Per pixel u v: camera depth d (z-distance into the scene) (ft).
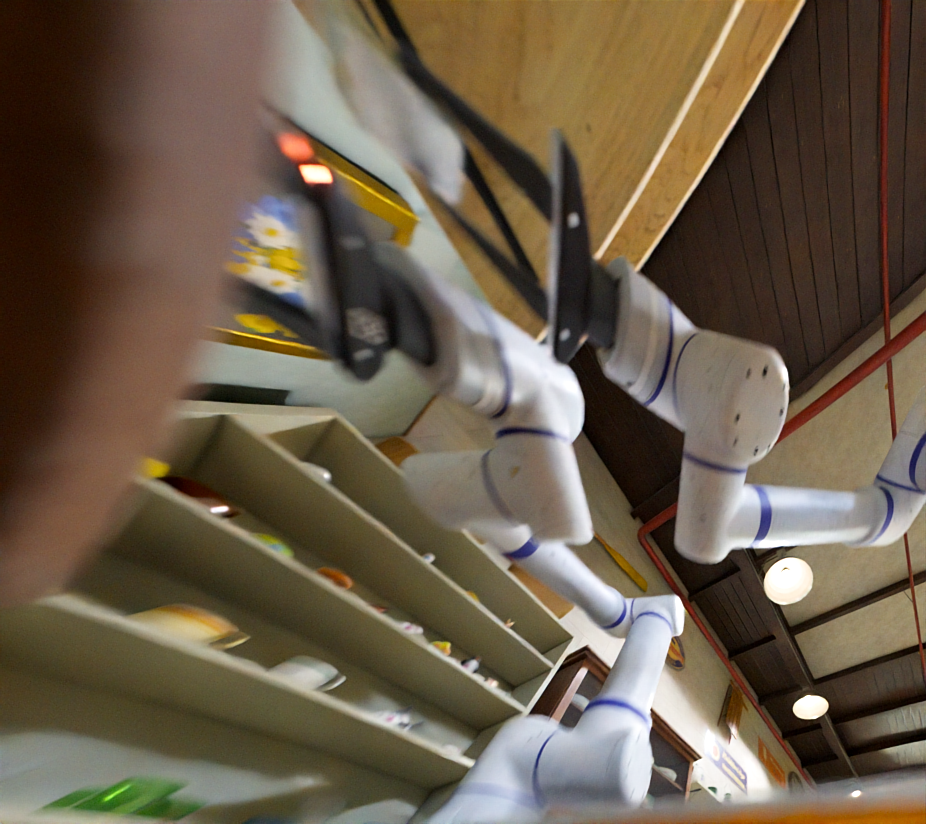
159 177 0.405
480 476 1.595
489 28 2.071
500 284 2.522
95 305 0.463
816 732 21.476
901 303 8.526
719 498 1.556
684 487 1.582
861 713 19.575
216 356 3.257
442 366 1.259
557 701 5.190
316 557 4.152
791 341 9.275
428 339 1.212
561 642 6.023
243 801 3.228
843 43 7.267
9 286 0.465
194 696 3.060
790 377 9.714
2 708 2.796
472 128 1.054
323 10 0.935
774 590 11.479
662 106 2.104
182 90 0.378
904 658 16.015
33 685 2.875
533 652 5.041
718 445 1.391
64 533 0.710
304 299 3.092
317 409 3.878
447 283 1.242
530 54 2.084
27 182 0.415
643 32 2.020
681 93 2.082
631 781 1.921
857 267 8.538
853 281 8.655
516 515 1.703
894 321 8.988
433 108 1.040
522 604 5.488
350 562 4.201
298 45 2.359
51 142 0.397
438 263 3.653
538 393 1.493
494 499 1.637
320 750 3.629
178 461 3.548
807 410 8.501
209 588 3.465
